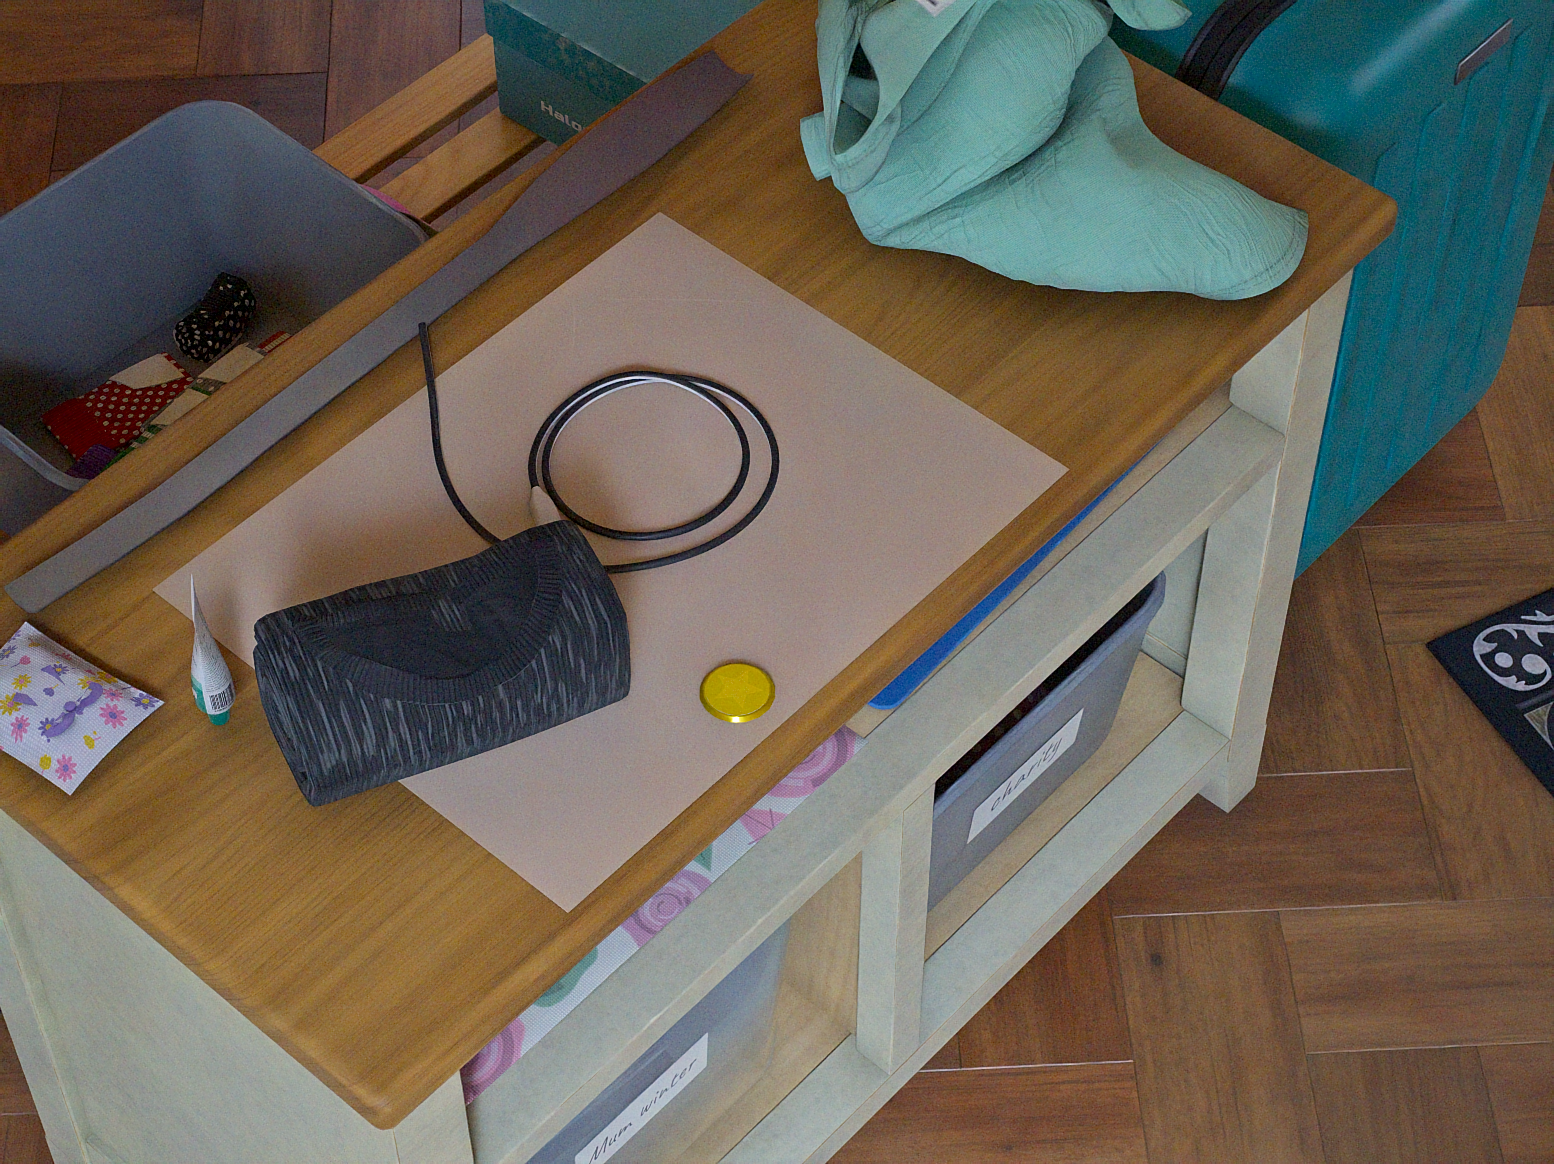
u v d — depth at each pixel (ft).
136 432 7.083
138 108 8.717
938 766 5.616
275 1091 5.117
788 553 5.208
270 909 4.747
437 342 5.536
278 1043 4.663
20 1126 6.601
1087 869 6.633
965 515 5.262
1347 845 7.064
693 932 5.350
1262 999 6.798
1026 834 6.693
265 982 4.662
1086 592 5.844
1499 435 7.888
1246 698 6.782
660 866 4.818
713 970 5.317
